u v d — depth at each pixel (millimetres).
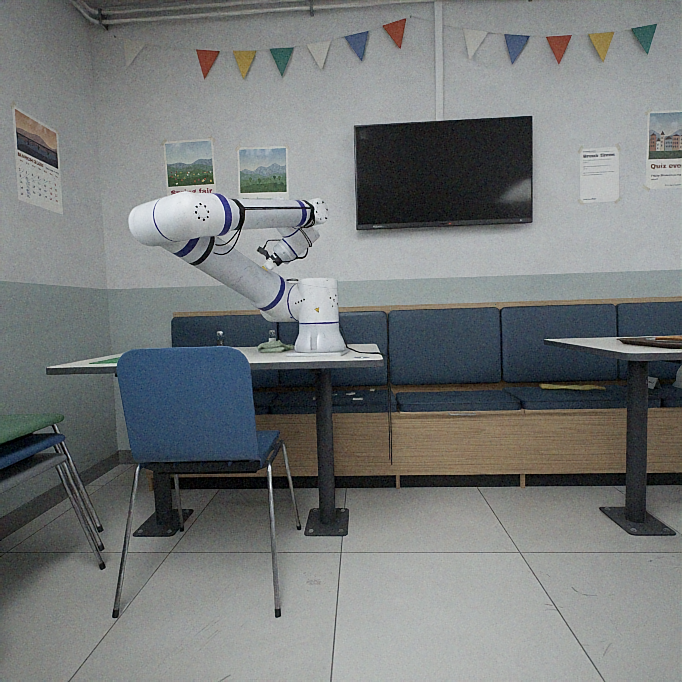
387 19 2446
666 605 1305
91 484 2394
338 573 1515
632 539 1673
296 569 1546
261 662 1140
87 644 1221
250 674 1103
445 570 1513
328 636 1223
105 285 2625
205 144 2547
